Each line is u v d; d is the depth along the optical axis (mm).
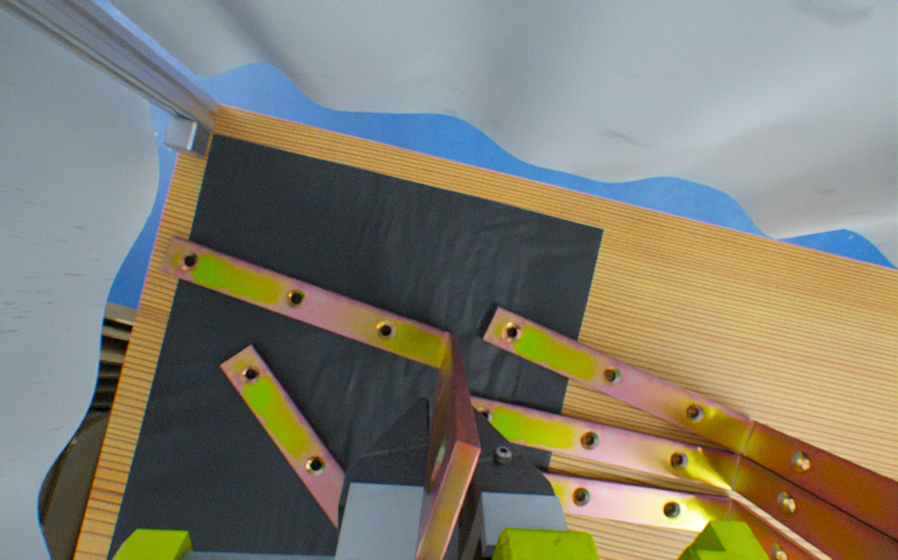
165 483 276
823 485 227
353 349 282
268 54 262
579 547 95
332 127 1108
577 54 162
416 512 106
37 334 235
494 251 287
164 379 277
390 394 282
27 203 200
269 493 278
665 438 283
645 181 1135
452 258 286
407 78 239
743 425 286
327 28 193
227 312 280
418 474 128
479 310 286
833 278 296
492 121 262
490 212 287
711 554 104
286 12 184
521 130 247
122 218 259
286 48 216
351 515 102
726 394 291
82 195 227
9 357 222
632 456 282
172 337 278
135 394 277
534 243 288
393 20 186
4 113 183
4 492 247
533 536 95
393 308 284
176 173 281
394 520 103
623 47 150
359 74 234
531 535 95
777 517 247
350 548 96
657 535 288
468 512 129
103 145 235
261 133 283
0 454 226
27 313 228
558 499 116
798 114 185
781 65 140
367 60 219
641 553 287
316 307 276
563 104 200
